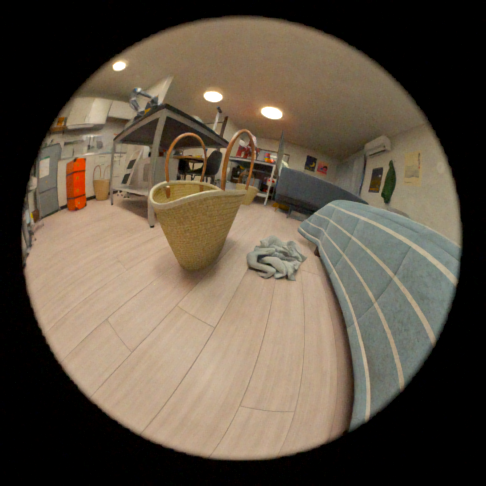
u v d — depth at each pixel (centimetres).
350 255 37.9
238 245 79.6
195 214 32.2
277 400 11.5
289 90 101.4
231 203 42.4
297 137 291.1
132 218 80.4
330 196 159.7
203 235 39.7
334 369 16.7
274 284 53.4
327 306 43.2
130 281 33.9
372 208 31.9
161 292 35.9
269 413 8.0
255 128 310.3
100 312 17.3
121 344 14.2
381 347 7.4
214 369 19.0
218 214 39.3
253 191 200.3
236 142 360.5
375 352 8.1
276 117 204.6
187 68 54.0
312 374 17.3
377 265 21.4
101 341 10.5
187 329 27.6
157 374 12.6
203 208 32.7
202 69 63.7
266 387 15.4
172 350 20.4
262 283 52.7
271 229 123.1
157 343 20.3
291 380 16.7
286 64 43.1
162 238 66.6
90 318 13.0
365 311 19.3
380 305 14.9
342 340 26.4
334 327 32.6
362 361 9.7
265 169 308.1
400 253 13.1
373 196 144.9
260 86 108.7
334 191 151.9
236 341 27.8
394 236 16.4
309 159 354.1
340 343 25.4
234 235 92.0
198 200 29.8
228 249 72.8
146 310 27.6
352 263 35.1
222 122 262.0
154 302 31.4
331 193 156.2
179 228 32.9
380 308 14.4
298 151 356.6
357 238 35.6
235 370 19.7
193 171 184.9
